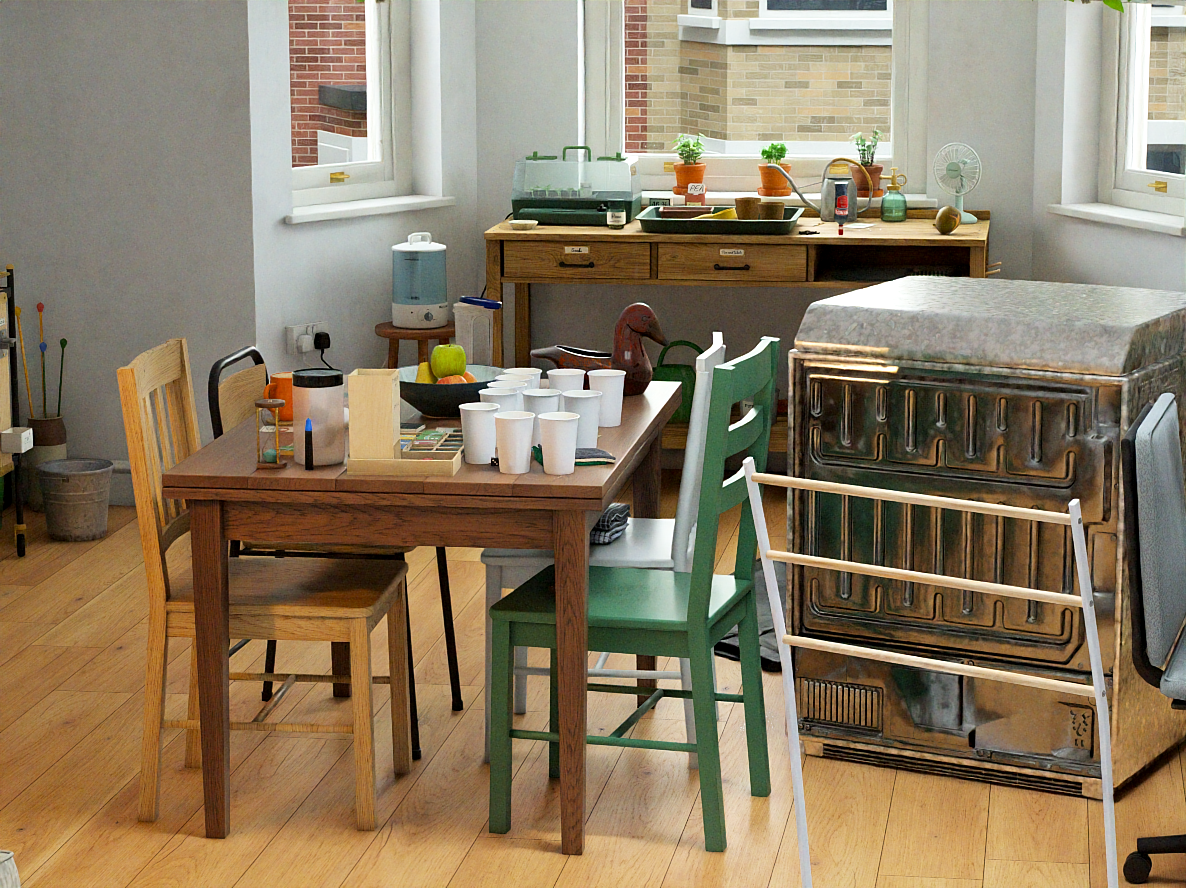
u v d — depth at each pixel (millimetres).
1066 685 4660
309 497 5608
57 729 6591
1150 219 8644
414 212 9279
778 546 8399
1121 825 5887
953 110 9196
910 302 6258
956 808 5999
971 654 6144
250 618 5837
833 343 6161
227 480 5627
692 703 6248
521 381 6044
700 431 6143
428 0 9278
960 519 6089
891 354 6098
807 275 8940
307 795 6103
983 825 5890
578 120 9384
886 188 9400
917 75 9321
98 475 8473
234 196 8777
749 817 5947
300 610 5805
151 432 5935
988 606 6090
